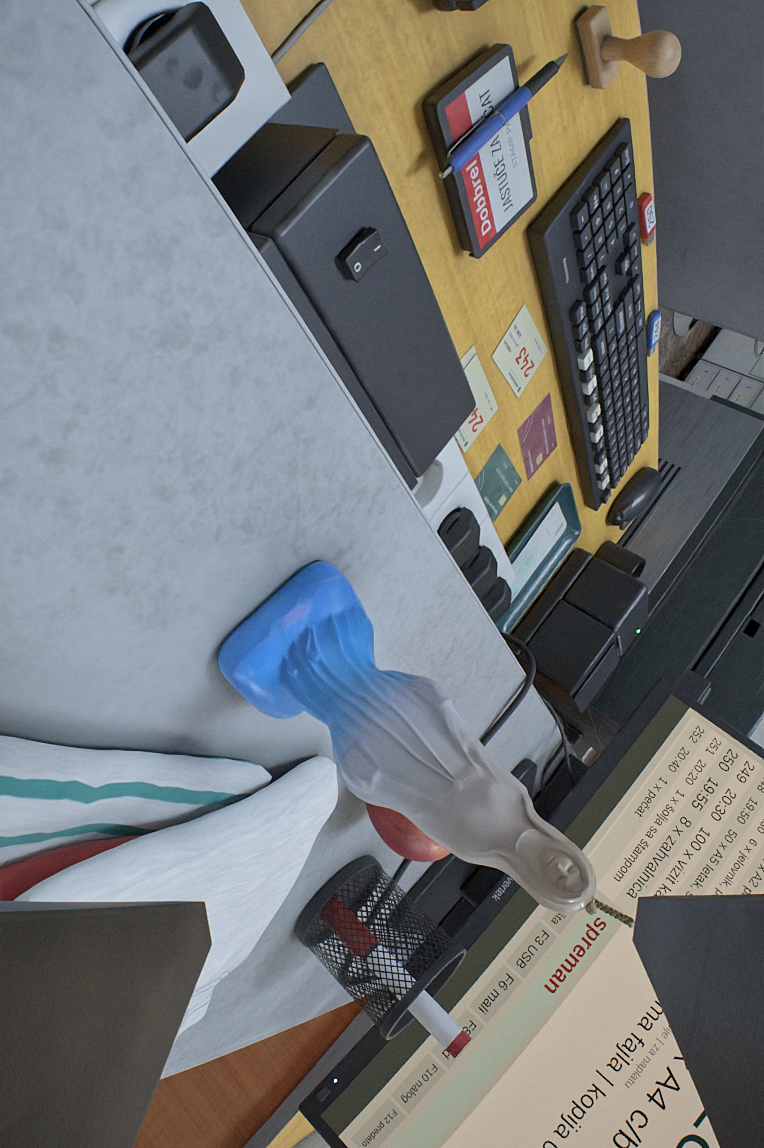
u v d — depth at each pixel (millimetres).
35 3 95
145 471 172
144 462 170
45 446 148
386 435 338
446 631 367
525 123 380
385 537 272
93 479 161
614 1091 535
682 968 95
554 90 402
